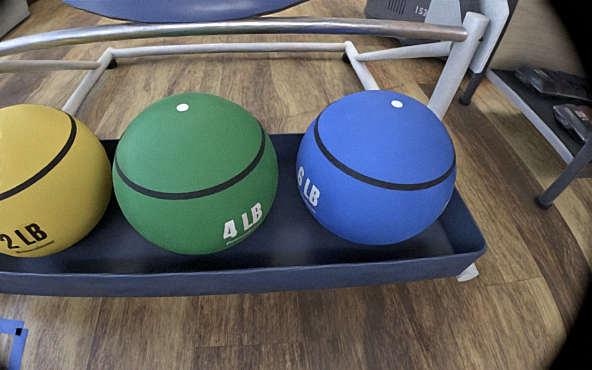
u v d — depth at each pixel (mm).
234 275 332
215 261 410
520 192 586
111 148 486
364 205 307
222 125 298
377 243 353
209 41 1032
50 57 971
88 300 419
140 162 280
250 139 313
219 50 906
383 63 952
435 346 388
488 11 367
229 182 289
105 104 761
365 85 778
